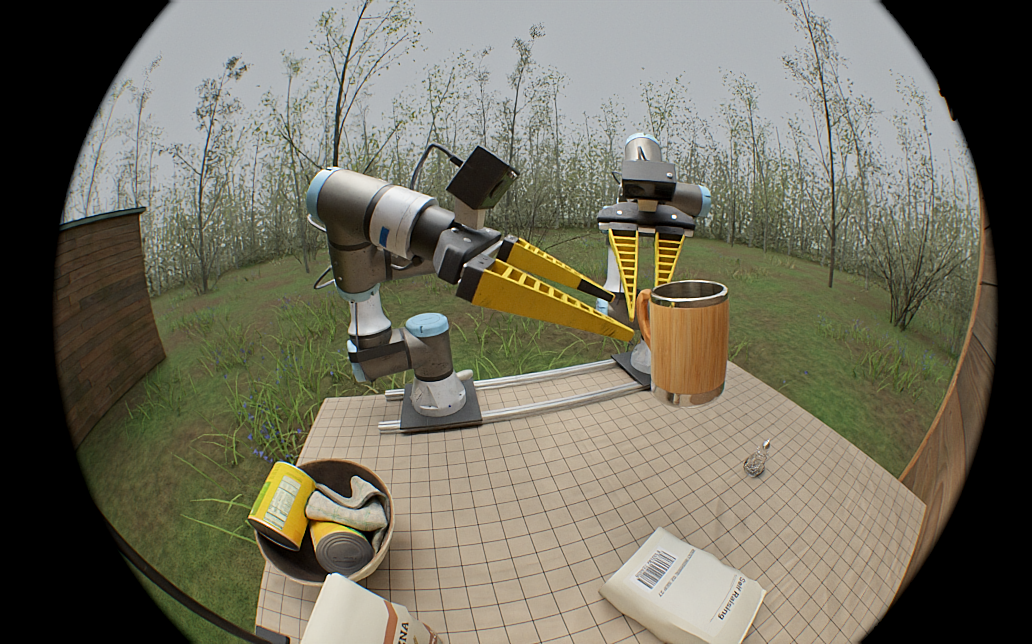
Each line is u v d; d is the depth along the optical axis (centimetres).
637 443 55.0
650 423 60.5
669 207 36.0
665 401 26.2
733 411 59.7
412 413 61.7
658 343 25.8
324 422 58.4
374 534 26.9
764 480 37.8
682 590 18.8
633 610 19.5
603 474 48.1
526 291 19.7
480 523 38.6
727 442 50.4
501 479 48.0
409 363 56.2
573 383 78.4
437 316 61.8
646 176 30.4
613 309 73.6
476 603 24.9
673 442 53.7
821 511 25.0
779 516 29.0
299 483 25.6
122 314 110.6
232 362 223.7
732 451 47.5
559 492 44.9
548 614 23.4
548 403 67.5
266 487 22.2
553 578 29.0
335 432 55.8
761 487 36.5
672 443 53.5
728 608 14.5
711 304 21.8
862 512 18.3
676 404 25.2
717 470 43.9
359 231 24.5
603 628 20.4
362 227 24.0
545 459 52.8
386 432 57.8
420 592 25.5
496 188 22.3
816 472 33.7
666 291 29.0
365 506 28.5
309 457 46.7
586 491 44.6
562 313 20.9
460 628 20.8
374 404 67.7
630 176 31.0
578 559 31.9
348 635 8.7
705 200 46.2
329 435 54.5
